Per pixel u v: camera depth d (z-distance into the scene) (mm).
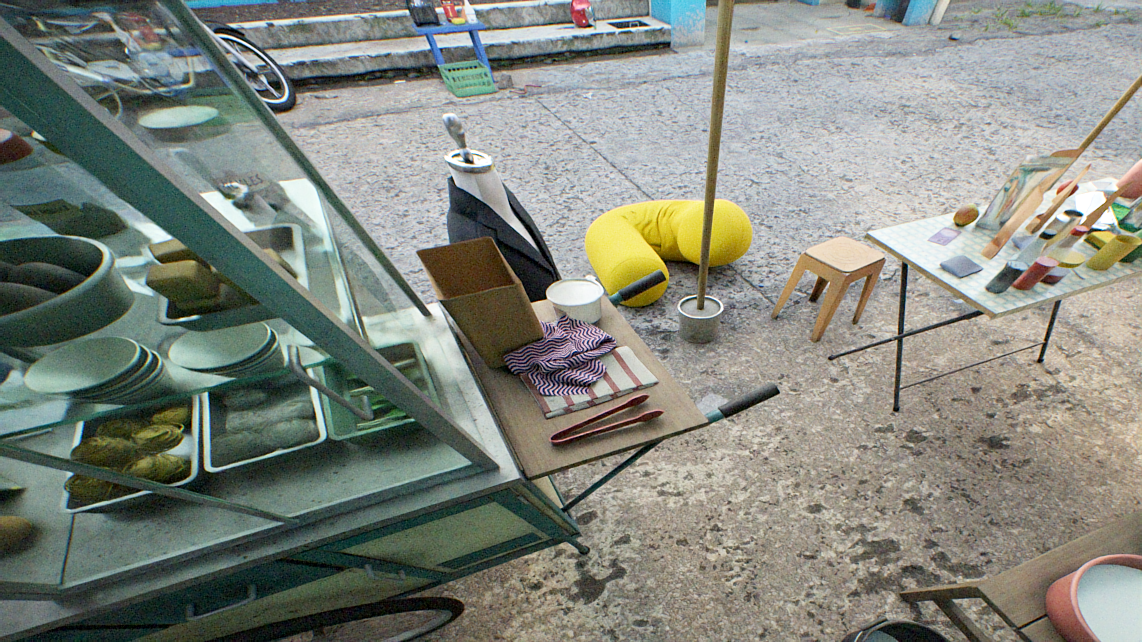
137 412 689
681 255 2309
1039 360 1975
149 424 692
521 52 4275
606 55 4541
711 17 5465
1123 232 1344
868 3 5800
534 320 762
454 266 782
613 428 746
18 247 420
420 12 3599
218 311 405
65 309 377
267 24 3828
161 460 602
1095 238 1281
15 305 369
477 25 3650
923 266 1233
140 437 625
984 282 1192
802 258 1792
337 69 3917
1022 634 912
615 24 4553
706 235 1537
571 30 4402
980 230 1345
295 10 4069
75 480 579
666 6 4435
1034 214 1402
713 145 1244
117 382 645
